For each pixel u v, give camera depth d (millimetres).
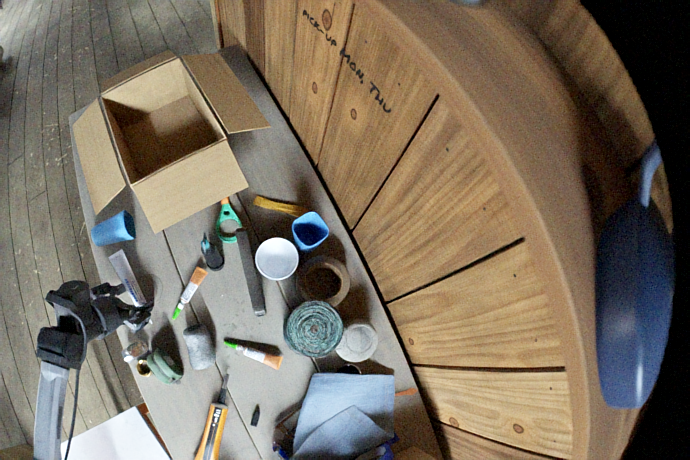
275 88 920
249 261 694
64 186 1777
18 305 1618
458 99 140
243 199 847
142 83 785
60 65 2035
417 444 711
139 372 739
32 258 1681
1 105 1979
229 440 720
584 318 108
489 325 429
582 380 105
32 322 1599
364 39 423
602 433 91
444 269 510
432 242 517
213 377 754
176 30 2063
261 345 771
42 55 2094
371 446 688
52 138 1862
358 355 685
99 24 2142
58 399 469
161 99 882
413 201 524
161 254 817
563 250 116
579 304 110
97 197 711
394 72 406
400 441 715
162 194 696
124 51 2027
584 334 107
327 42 525
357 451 688
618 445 83
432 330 626
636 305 72
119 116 851
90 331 588
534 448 343
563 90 142
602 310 102
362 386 719
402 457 667
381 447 682
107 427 766
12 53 2161
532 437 350
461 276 468
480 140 139
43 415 447
